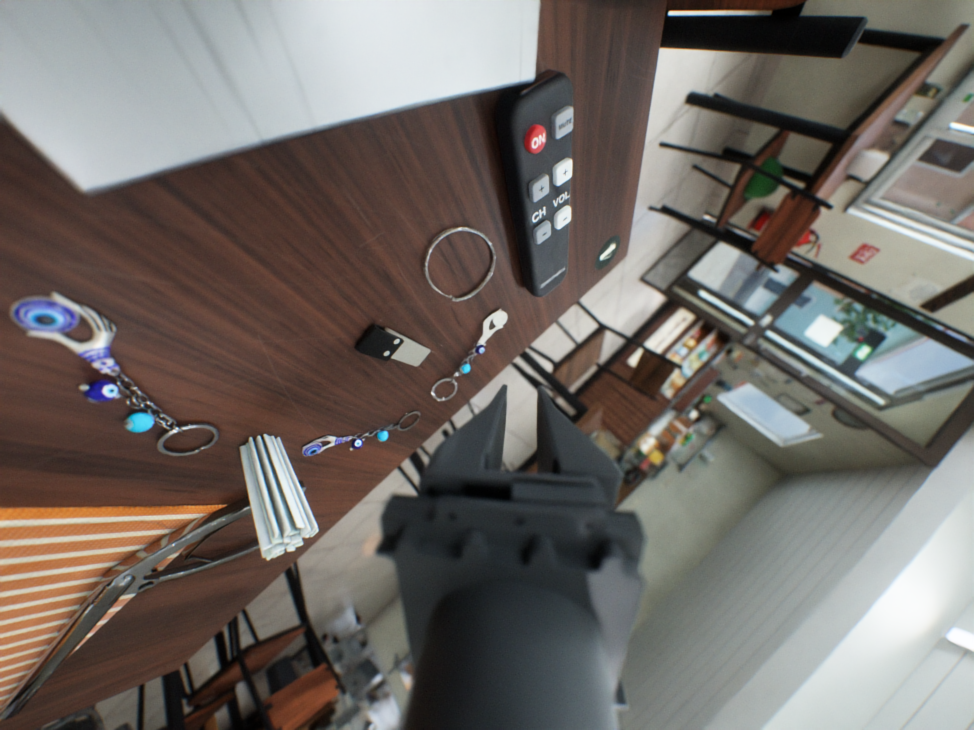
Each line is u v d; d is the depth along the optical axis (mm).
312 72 97
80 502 153
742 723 1751
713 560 4290
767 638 2490
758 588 3076
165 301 125
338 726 3385
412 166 156
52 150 74
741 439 4930
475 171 181
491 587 85
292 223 138
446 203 183
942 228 1598
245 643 2345
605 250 350
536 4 125
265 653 1433
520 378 2392
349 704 5207
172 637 294
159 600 245
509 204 215
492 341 323
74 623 183
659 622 4082
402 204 166
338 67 100
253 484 184
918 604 1637
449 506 86
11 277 93
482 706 60
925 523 1820
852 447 3141
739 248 1640
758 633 2608
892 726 1440
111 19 68
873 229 1792
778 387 3429
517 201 201
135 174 87
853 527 2688
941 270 1666
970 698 1299
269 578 346
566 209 224
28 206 86
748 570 3455
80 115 74
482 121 163
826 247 2070
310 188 133
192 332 139
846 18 188
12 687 197
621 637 89
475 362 328
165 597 247
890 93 1106
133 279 114
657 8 182
